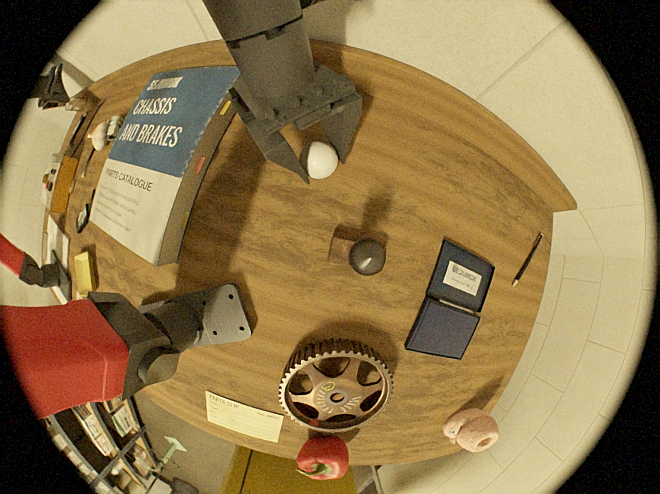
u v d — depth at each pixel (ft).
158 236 0.603
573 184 0.534
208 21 0.393
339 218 0.762
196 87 0.592
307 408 0.775
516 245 0.796
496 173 0.784
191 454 3.251
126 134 0.580
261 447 0.774
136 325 0.350
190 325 0.639
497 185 0.785
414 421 0.798
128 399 2.768
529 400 1.148
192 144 0.601
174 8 0.242
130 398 2.866
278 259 0.758
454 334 0.748
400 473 2.403
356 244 0.548
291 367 0.662
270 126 0.413
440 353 0.748
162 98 0.585
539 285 0.813
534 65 0.213
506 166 0.769
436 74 0.549
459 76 0.497
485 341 0.800
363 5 0.329
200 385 0.756
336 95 0.399
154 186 0.598
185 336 0.590
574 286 1.117
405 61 0.549
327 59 0.582
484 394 0.815
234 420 0.757
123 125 0.576
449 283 0.778
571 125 0.280
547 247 0.811
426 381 0.792
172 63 0.562
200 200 0.742
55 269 0.595
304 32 0.267
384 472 2.831
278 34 0.244
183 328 0.592
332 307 0.768
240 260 0.753
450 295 0.780
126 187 0.590
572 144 0.350
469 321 0.750
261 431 0.763
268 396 0.768
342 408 0.674
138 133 0.585
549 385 0.973
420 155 0.768
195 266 0.746
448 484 1.290
